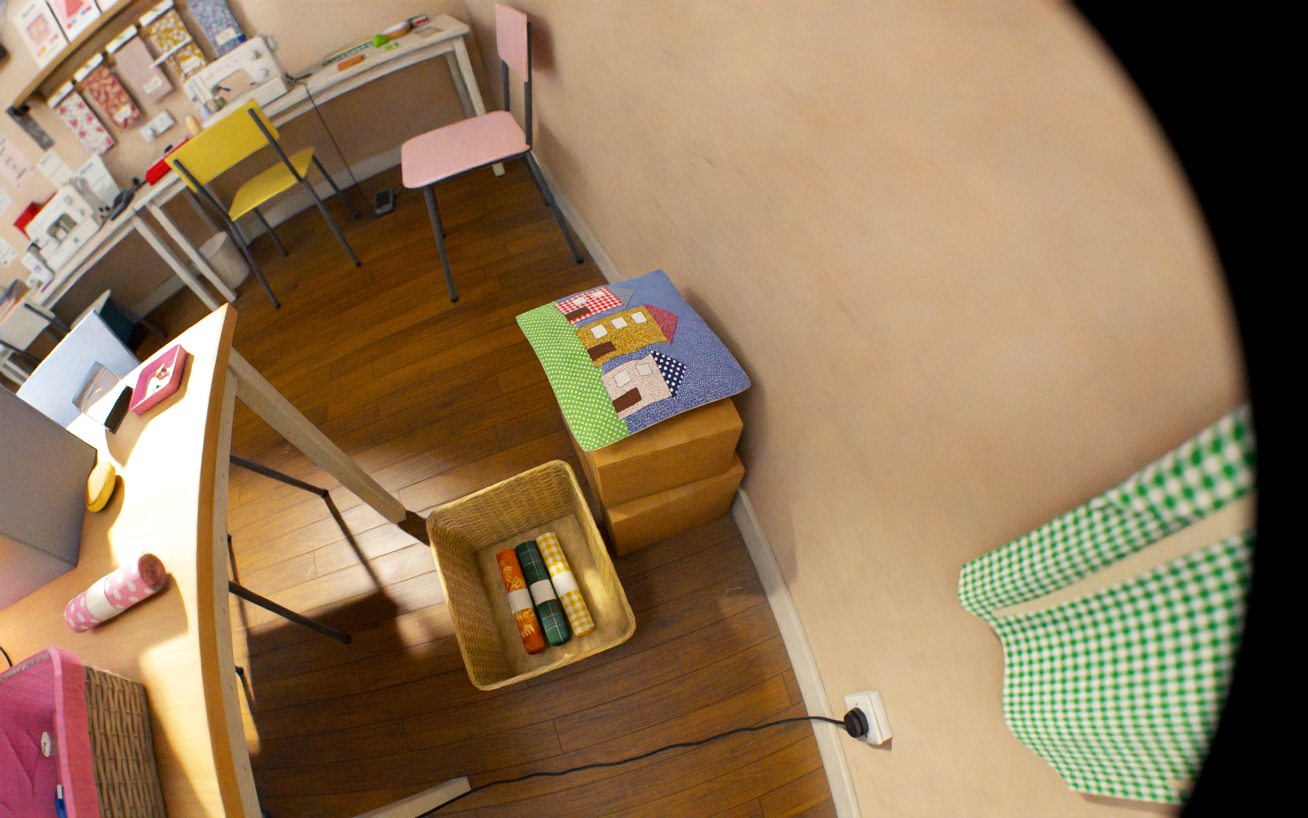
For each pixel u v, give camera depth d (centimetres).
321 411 144.0
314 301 170.5
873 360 40.6
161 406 52.3
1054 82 8.7
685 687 92.4
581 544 109.3
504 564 106.1
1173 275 7.3
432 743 97.9
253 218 205.8
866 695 55.1
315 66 141.0
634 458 71.4
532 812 87.6
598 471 73.0
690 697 91.3
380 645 109.8
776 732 83.6
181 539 41.7
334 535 124.7
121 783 26.3
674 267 87.4
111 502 47.8
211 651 37.7
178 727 33.3
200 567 40.5
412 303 154.9
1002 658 28.2
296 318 168.9
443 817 90.1
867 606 55.5
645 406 66.7
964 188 19.7
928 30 14.1
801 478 67.9
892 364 37.6
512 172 180.4
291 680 110.4
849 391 47.4
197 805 29.8
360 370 147.2
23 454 39.1
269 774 100.5
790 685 86.9
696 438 70.0
